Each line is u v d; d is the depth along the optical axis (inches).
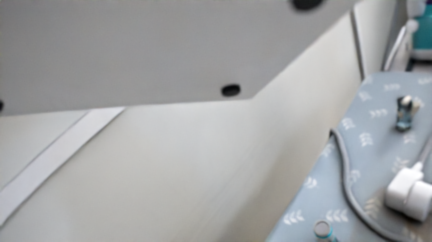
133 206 11.72
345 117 14.08
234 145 15.78
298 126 20.73
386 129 12.00
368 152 11.57
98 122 9.53
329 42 22.05
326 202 10.75
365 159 11.37
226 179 15.84
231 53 1.99
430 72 14.18
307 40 1.98
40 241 9.03
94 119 9.41
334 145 12.93
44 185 8.91
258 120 16.98
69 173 9.50
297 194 11.85
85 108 2.58
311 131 22.47
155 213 12.64
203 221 15.11
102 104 2.57
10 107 2.15
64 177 9.39
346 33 24.34
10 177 8.04
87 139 9.36
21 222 8.46
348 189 10.41
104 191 10.63
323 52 21.55
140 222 12.12
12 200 7.81
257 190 18.37
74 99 2.30
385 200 8.84
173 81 2.33
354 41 26.09
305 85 20.35
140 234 12.24
